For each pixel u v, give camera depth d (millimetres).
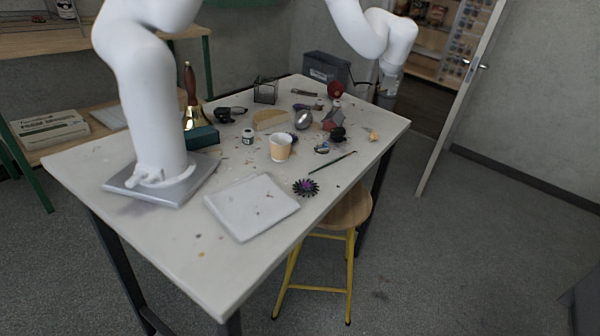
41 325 1138
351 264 1169
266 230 612
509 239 2009
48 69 1616
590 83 2103
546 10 2057
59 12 1509
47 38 1323
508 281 1719
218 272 519
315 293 1444
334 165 840
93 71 1800
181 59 2260
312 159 844
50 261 1338
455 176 2522
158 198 608
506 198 2396
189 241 558
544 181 2540
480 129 2635
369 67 2919
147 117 549
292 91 1188
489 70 2398
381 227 1882
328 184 768
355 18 651
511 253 1906
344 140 962
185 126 827
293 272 1514
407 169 2475
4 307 1163
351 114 1127
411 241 1833
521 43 2211
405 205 2098
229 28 2517
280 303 1261
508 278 1737
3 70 1471
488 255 1855
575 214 2391
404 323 1404
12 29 1217
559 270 1862
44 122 1507
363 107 1200
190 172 673
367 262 1647
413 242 1829
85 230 1492
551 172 2484
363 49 709
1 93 1499
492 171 2704
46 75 1620
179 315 1254
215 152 790
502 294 1638
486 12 3608
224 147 815
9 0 1392
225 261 539
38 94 1624
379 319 1398
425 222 1994
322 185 760
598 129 2193
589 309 1374
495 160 2681
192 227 585
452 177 2501
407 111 3466
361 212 1069
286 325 1300
